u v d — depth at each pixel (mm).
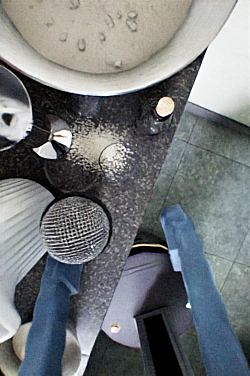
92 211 132
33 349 113
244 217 1199
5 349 284
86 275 316
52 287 143
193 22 238
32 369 104
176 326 999
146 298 961
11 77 134
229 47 558
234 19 471
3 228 154
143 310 971
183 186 1143
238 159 1135
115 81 235
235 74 660
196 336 1324
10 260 151
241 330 1338
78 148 282
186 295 972
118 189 296
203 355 88
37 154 280
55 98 269
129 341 997
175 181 1135
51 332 119
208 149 1115
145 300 963
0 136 178
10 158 279
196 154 1116
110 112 277
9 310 124
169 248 133
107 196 297
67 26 240
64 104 271
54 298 135
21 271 173
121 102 275
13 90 159
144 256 923
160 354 768
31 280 312
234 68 634
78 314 327
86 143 282
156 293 960
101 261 314
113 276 320
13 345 298
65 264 153
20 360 303
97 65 257
